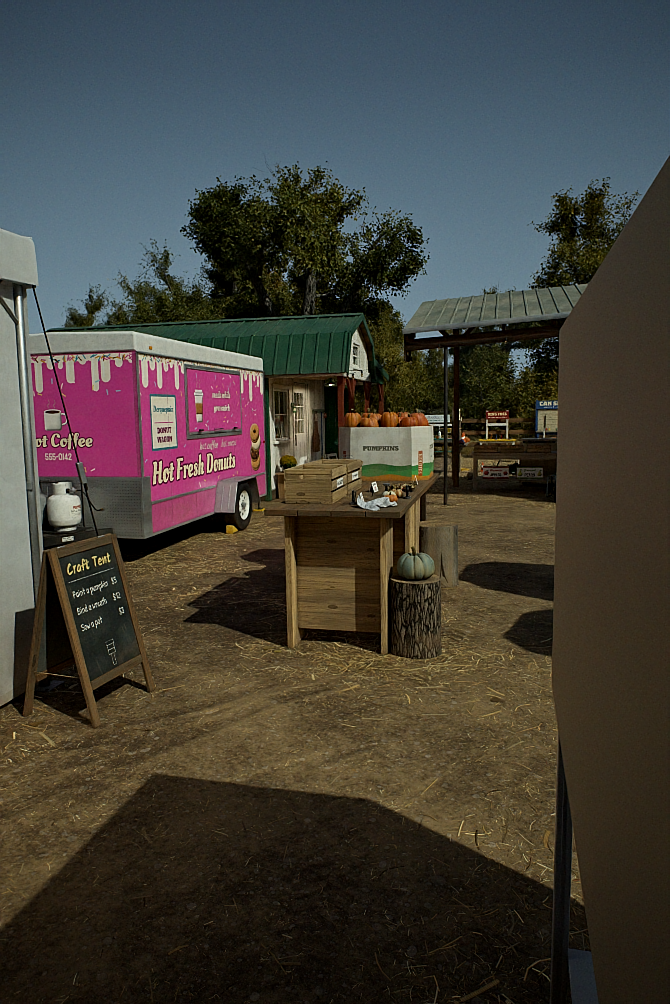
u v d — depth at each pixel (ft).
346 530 14.287
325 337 37.195
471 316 36.250
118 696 12.131
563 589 4.173
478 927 6.556
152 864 7.560
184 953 6.289
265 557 23.665
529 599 17.918
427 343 35.244
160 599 18.485
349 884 7.195
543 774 9.311
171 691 12.322
